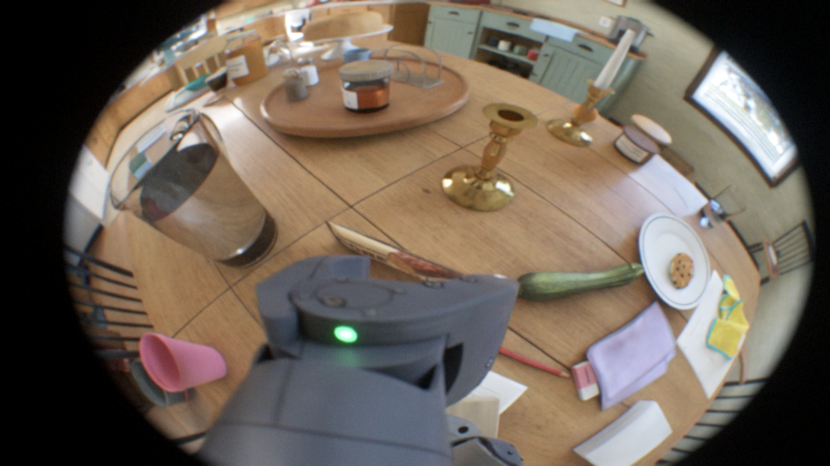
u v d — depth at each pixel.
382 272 0.303
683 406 0.216
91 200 0.697
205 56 0.503
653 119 1.420
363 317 0.077
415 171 0.375
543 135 0.441
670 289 0.311
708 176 1.364
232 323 0.252
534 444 0.209
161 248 0.277
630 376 0.248
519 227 0.345
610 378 0.246
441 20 1.332
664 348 0.267
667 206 0.402
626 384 0.243
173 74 0.819
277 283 0.094
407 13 1.376
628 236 0.357
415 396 0.060
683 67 0.785
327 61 0.561
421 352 0.079
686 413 0.204
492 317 0.112
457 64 0.572
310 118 0.367
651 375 0.251
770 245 0.856
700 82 0.778
